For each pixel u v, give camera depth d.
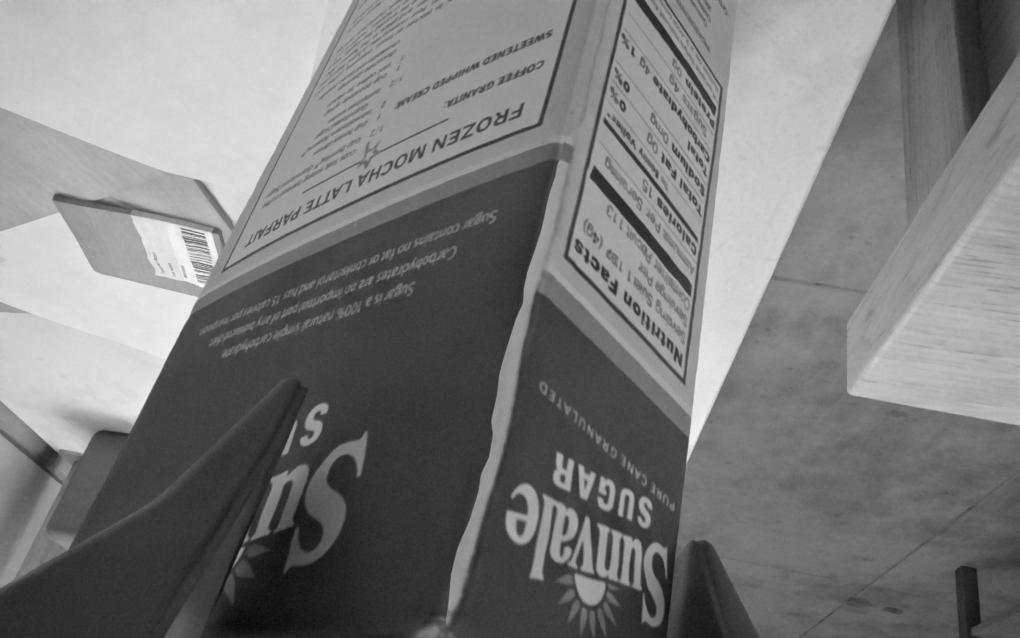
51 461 1.013
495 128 0.120
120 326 0.664
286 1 0.366
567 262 0.102
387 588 0.081
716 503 2.739
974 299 0.290
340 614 0.083
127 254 0.558
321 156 0.156
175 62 0.411
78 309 0.651
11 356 0.770
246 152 0.458
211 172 0.474
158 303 0.617
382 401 0.102
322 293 0.126
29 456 0.970
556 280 0.099
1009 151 0.243
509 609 0.081
